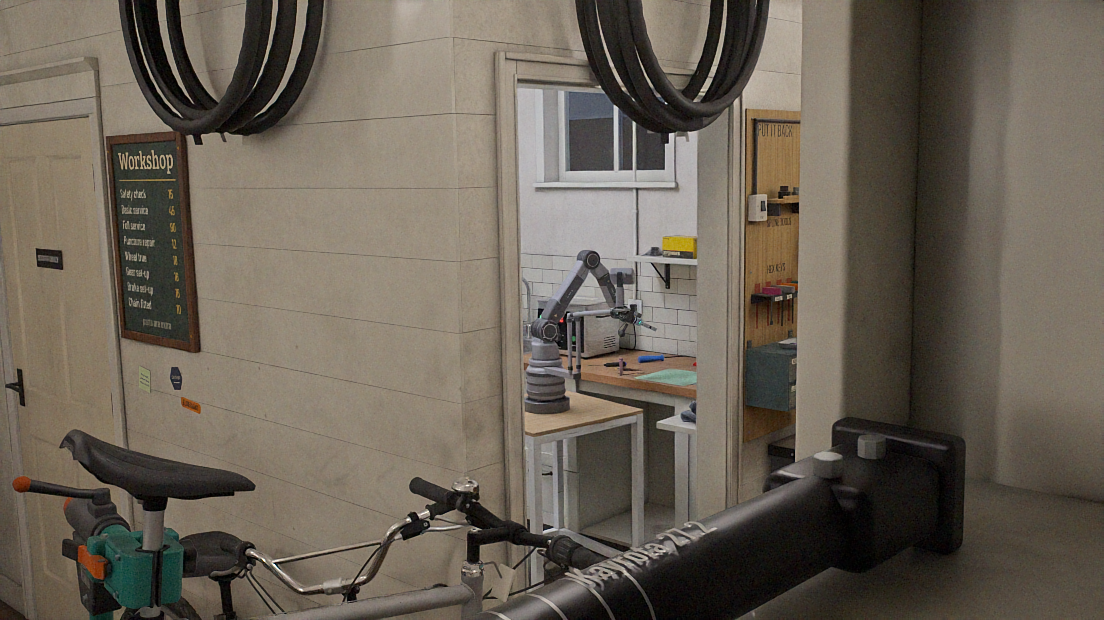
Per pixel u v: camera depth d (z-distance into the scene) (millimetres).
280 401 2867
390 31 2376
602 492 5043
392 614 1695
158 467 1405
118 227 3369
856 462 325
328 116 2568
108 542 1482
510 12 2377
